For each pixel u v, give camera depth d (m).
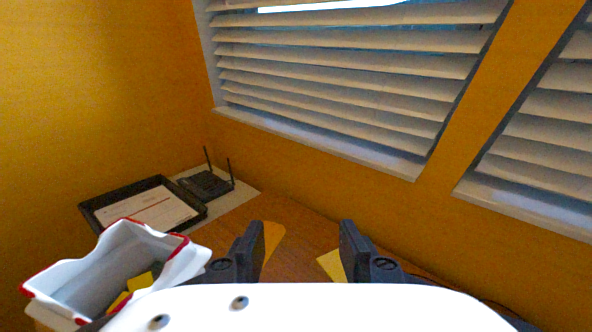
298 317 0.053
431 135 0.434
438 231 0.496
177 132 0.891
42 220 0.708
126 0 0.610
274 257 0.546
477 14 0.318
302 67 0.568
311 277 0.502
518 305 0.464
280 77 0.636
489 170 0.400
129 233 0.379
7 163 0.594
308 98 0.604
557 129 0.331
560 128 0.330
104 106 0.685
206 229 0.620
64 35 0.560
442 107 0.413
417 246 0.556
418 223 0.519
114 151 0.762
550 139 0.330
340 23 0.433
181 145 0.930
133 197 0.808
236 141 0.869
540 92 0.330
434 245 0.522
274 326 0.051
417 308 0.056
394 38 0.403
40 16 0.521
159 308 0.058
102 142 0.725
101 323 0.075
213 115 0.881
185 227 0.675
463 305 0.057
